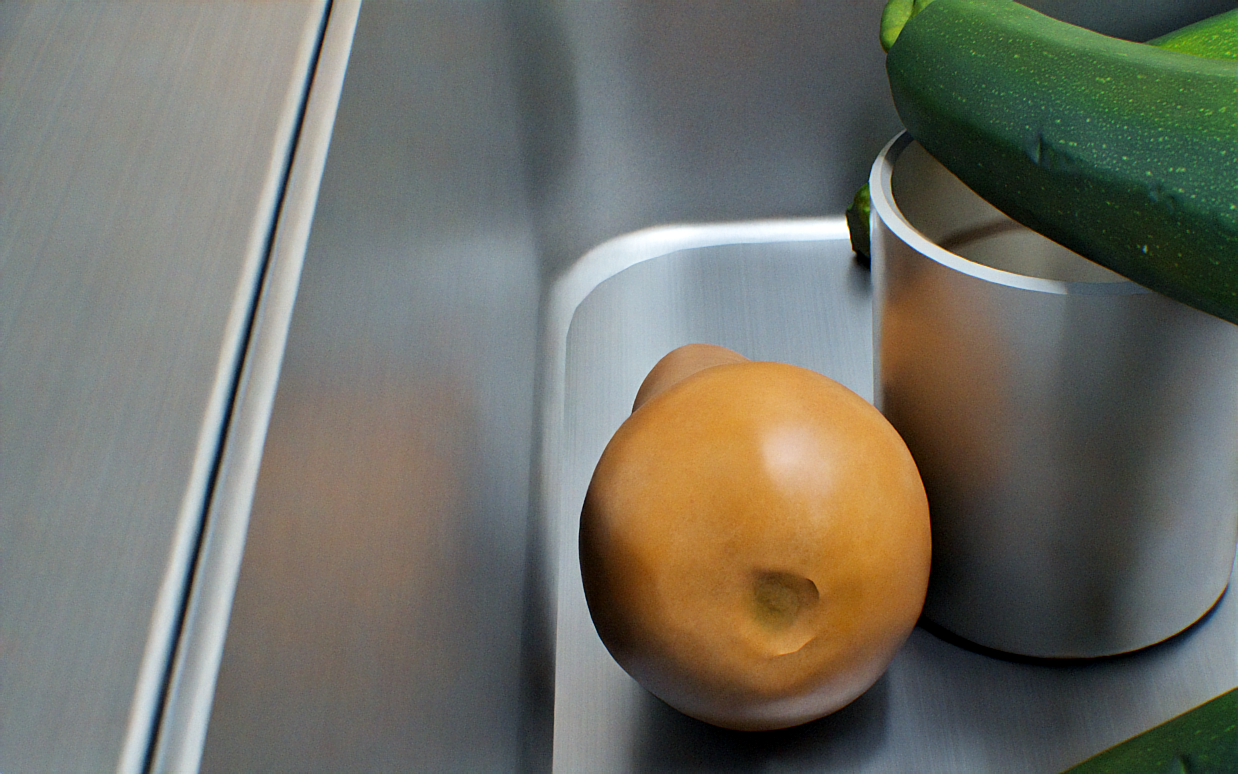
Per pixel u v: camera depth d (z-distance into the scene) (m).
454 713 0.363
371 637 0.295
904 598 0.425
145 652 0.212
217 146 0.294
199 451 0.239
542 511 0.510
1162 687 0.455
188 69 0.314
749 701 0.425
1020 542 0.445
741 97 0.591
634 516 0.420
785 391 0.424
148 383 0.249
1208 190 0.369
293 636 0.247
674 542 0.417
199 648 0.213
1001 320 0.418
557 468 0.525
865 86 0.589
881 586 0.419
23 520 0.230
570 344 0.568
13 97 0.310
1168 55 0.399
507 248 0.511
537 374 0.549
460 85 0.448
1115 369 0.418
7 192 0.287
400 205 0.355
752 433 0.417
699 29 0.581
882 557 0.418
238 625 0.222
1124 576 0.447
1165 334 0.416
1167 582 0.452
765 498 0.412
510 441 0.482
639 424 0.432
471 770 0.377
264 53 0.316
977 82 0.420
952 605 0.463
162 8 0.331
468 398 0.418
